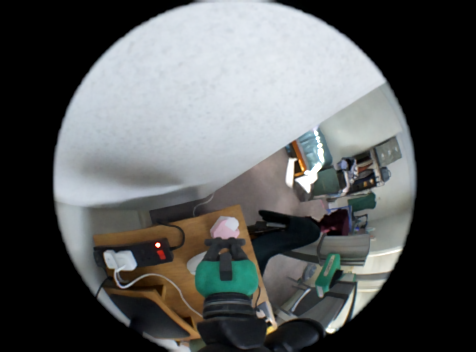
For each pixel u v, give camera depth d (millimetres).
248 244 308
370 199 1203
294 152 1707
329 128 1893
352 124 1269
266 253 591
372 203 1132
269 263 1100
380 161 767
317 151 1367
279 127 114
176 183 223
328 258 367
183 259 218
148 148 77
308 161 1432
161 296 109
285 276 1138
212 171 222
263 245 499
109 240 124
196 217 270
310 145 1348
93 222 119
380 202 896
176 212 863
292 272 1213
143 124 51
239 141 128
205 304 60
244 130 106
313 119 103
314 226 376
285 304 916
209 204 1019
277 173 1557
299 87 53
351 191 1719
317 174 1638
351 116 1209
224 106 66
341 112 1417
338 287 97
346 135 1521
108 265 69
